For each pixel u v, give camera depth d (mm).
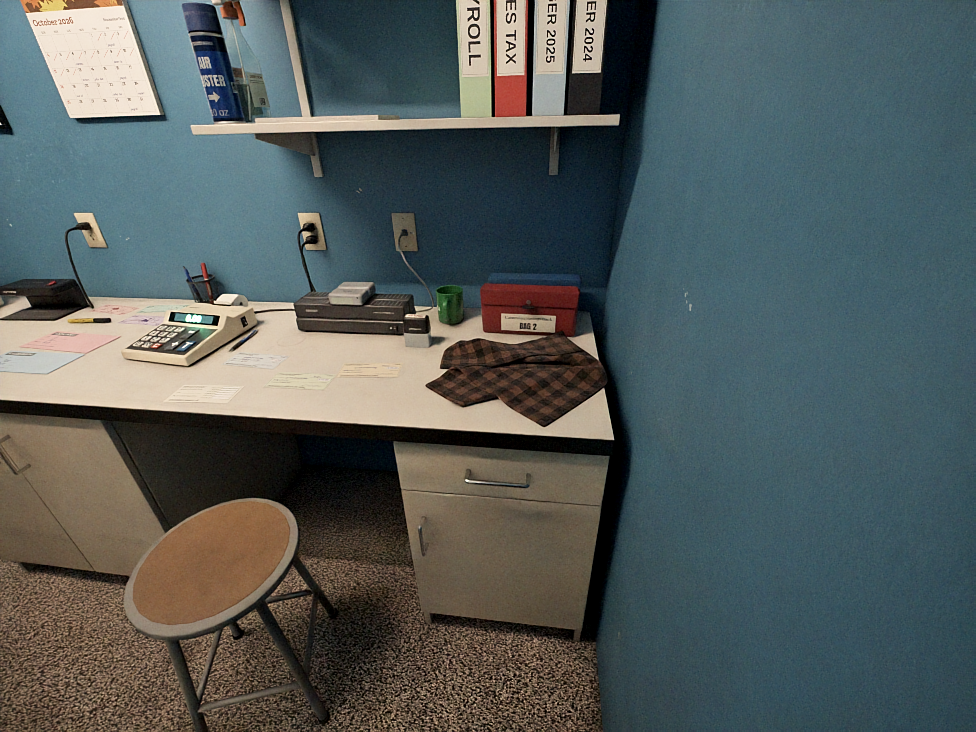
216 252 1428
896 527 227
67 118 1273
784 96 356
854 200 269
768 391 362
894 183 238
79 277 1546
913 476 218
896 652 223
